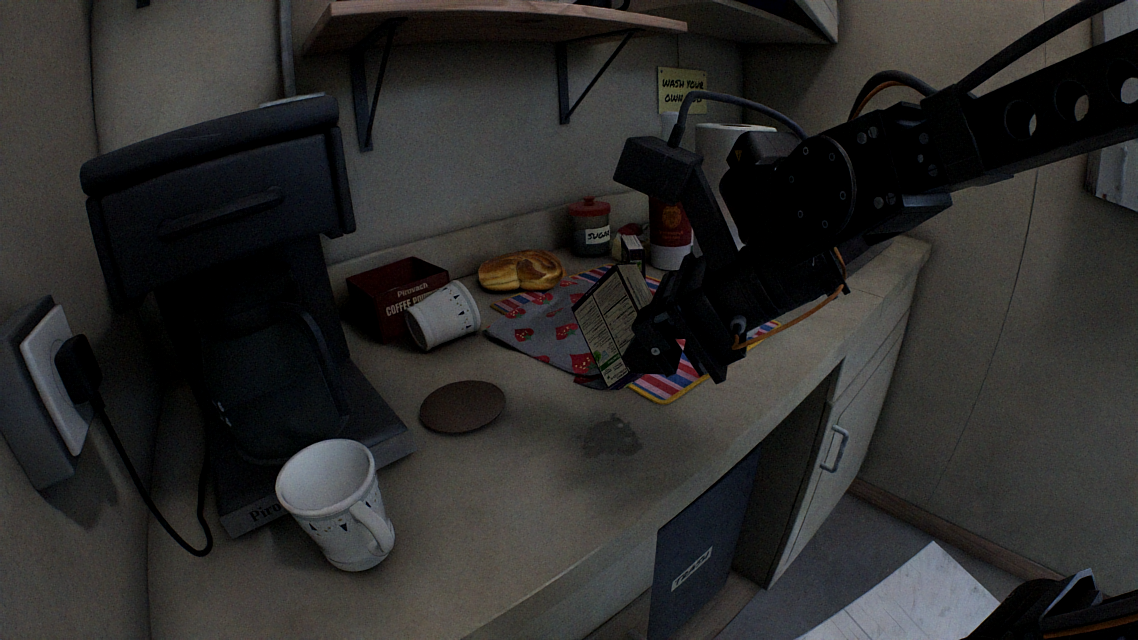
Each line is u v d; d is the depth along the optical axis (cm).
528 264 76.4
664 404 48.8
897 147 18.6
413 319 58.5
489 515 35.7
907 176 18.6
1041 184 71.9
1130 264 56.8
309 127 27.4
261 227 26.7
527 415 48.0
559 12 55.5
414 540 32.9
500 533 34.0
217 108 49.4
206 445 41.2
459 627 26.1
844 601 103.3
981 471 100.3
